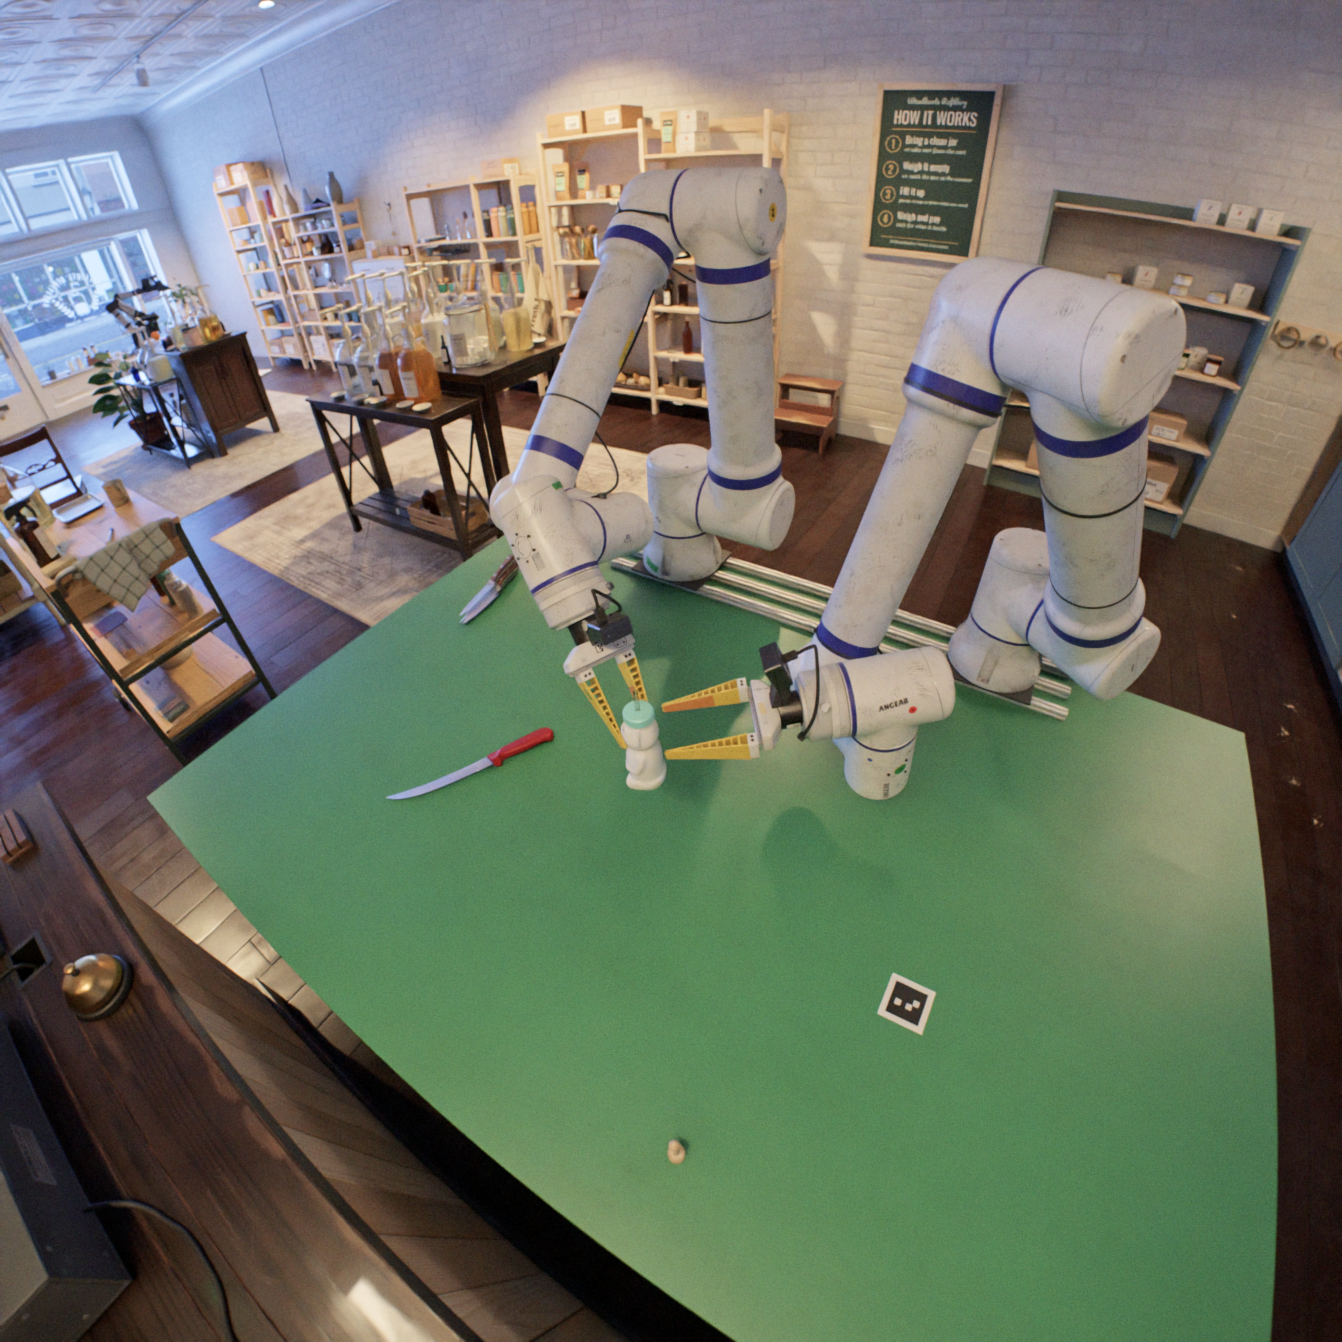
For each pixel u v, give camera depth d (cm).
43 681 247.2
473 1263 71.2
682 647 134.8
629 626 75.1
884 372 368.4
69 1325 34.3
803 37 273.6
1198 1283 47.9
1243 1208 52.3
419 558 306.4
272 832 101.1
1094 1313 48.0
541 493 78.1
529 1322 63.2
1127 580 77.0
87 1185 45.0
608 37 320.9
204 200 630.4
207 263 706.2
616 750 113.7
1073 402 54.4
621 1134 66.6
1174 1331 45.2
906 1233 56.5
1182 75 202.6
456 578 159.8
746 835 98.8
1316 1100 107.3
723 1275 54.9
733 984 80.6
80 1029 56.5
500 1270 76.8
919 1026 74.1
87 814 188.7
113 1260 39.4
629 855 97.0
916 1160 62.1
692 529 141.7
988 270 59.0
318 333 662.3
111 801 193.2
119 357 695.4
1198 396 275.1
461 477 379.1
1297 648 228.1
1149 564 281.1
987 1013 74.4
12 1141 41.3
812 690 76.1
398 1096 127.0
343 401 268.9
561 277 451.7
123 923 67.0
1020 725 113.0
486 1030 76.5
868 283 340.4
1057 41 220.3
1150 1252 51.1
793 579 149.1
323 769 112.0
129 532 170.0
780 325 384.6
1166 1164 57.4
